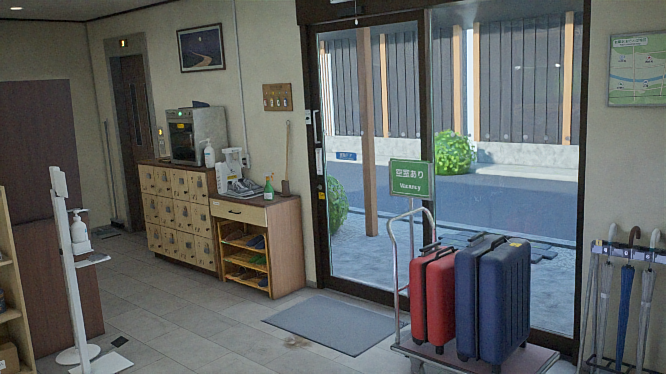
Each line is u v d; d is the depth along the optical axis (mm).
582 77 2863
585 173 2936
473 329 2806
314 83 4191
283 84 4361
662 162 2683
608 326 3002
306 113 4265
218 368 3373
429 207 3696
